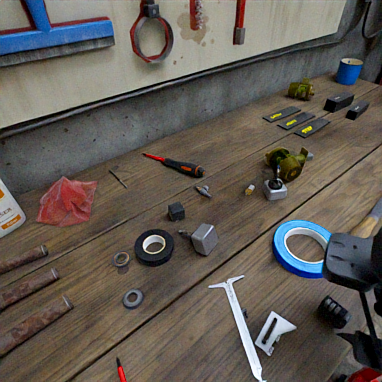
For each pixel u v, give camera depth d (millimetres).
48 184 645
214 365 361
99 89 587
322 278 453
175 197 606
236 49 775
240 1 694
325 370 355
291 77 1061
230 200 597
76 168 678
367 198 596
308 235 519
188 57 687
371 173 661
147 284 450
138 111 702
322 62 1147
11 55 448
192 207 582
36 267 478
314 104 958
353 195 604
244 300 427
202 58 716
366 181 639
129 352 374
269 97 1007
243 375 352
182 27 632
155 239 509
